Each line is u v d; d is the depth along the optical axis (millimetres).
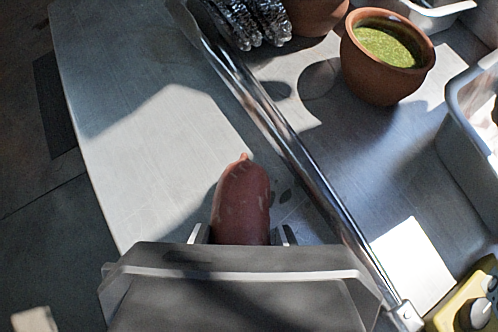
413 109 278
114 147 252
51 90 1442
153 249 130
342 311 94
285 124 236
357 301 116
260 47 308
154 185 237
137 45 309
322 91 283
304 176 220
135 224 222
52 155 1263
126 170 242
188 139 256
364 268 133
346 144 257
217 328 88
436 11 261
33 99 1422
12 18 1828
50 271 1033
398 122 270
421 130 267
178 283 111
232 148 253
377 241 219
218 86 282
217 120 265
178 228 222
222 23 249
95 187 235
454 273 204
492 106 287
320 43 314
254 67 294
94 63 298
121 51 305
